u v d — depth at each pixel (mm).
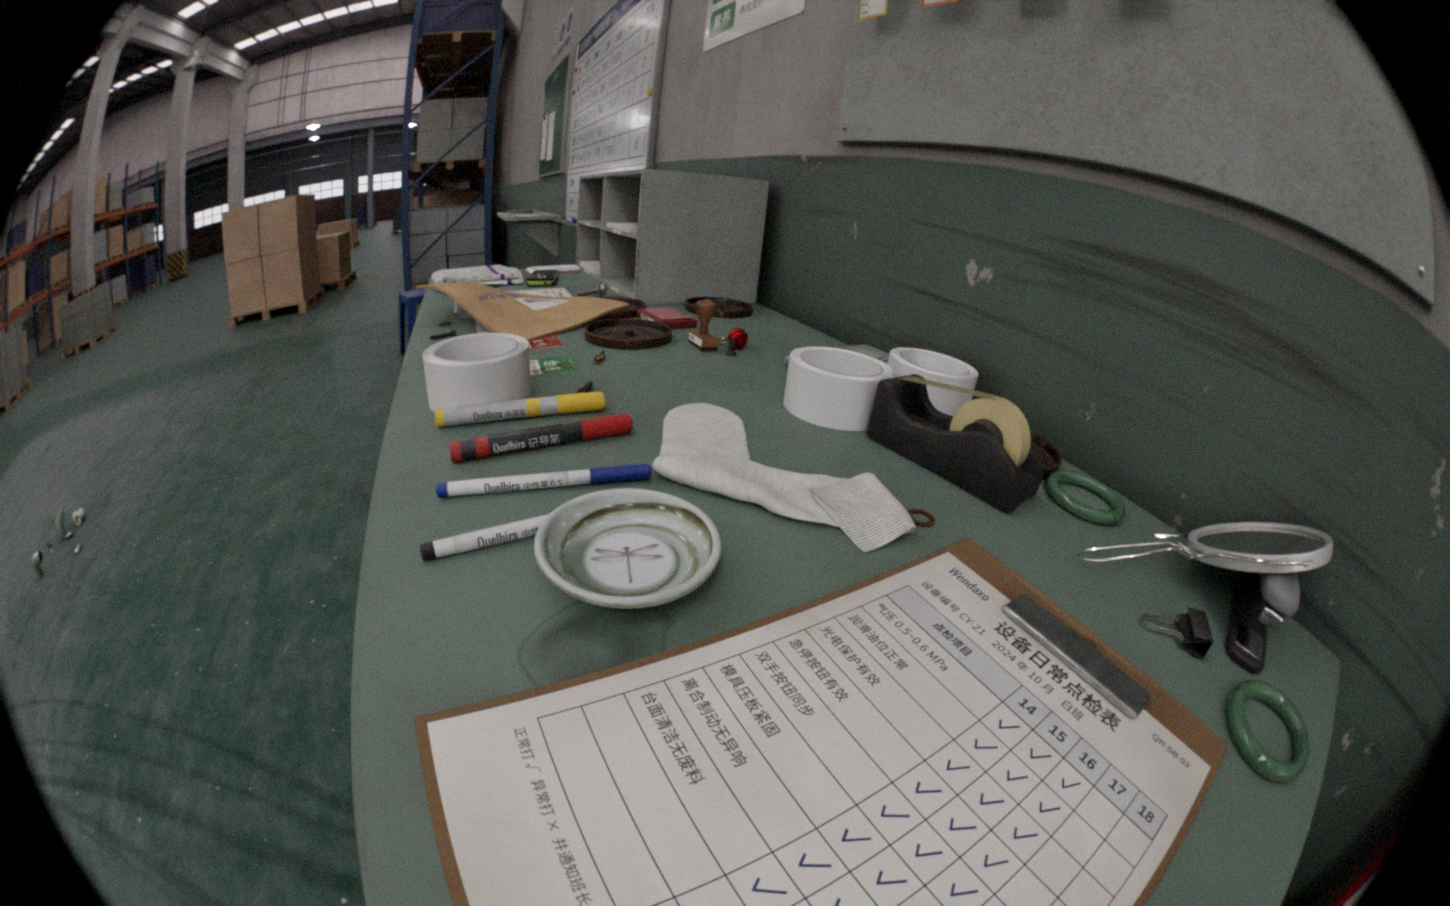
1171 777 157
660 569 268
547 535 263
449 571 256
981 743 188
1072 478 417
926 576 288
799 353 500
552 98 2536
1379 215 123
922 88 529
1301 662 208
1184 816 137
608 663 220
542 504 322
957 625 253
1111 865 127
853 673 223
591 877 132
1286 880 80
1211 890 101
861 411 463
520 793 155
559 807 153
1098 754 177
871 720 200
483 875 124
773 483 368
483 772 159
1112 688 204
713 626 248
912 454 424
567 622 239
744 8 828
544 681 206
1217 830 127
